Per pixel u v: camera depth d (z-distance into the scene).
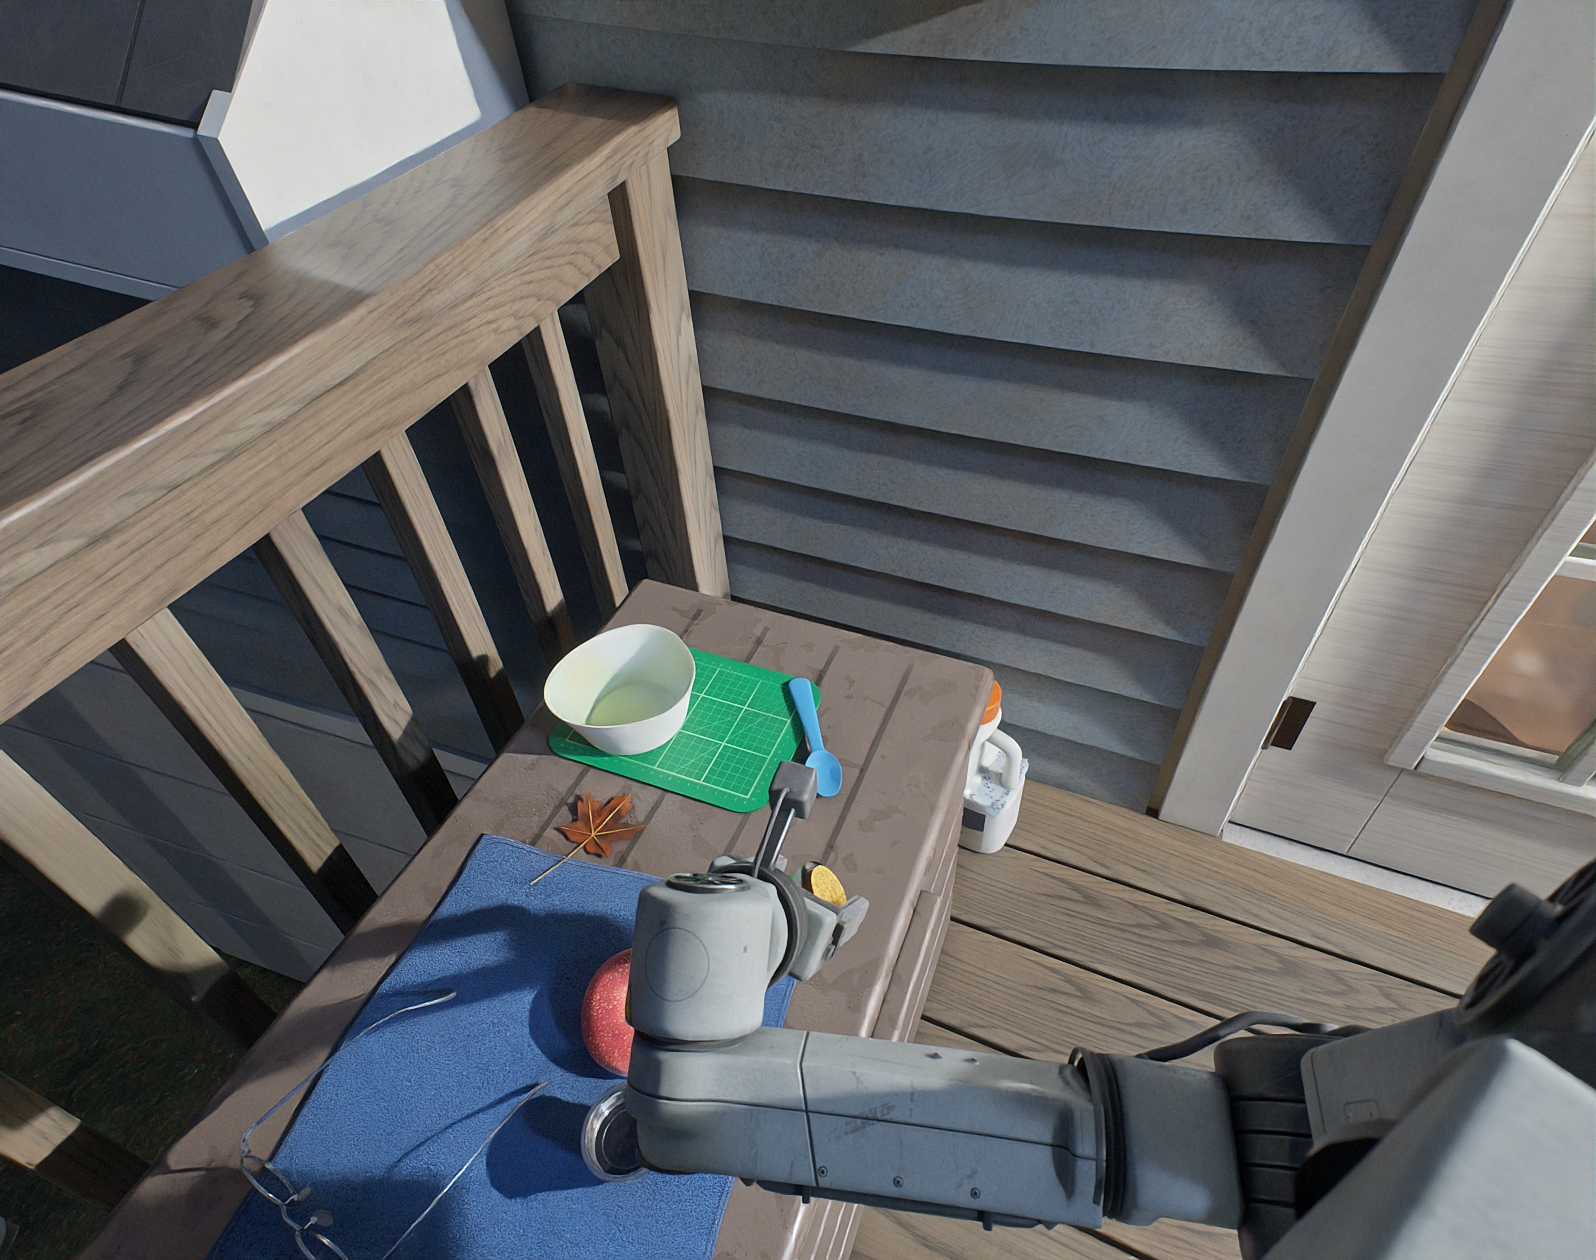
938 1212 0.436
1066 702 1.408
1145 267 0.961
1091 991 1.308
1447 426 0.981
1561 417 0.944
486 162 0.895
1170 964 1.333
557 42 1.045
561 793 0.900
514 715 1.148
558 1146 0.690
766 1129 0.436
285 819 0.870
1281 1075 0.407
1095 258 0.973
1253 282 0.937
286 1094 0.727
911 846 0.846
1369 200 0.861
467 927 0.808
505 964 0.783
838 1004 0.749
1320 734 1.297
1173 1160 0.411
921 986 1.166
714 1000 0.437
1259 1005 1.294
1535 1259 0.130
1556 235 0.855
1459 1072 0.151
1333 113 0.836
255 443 0.707
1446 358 0.916
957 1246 1.115
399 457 0.882
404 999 0.768
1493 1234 0.131
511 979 0.774
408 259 0.758
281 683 2.393
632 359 1.153
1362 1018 1.284
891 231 1.032
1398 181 0.847
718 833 0.862
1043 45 0.870
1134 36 0.843
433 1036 0.747
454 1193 0.674
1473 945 1.352
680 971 0.437
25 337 1.778
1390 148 0.837
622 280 1.083
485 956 0.789
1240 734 1.311
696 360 1.222
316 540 0.821
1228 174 0.884
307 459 0.748
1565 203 0.840
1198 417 1.040
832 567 1.405
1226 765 1.360
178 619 2.351
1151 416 1.057
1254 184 0.882
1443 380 0.929
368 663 0.909
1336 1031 0.428
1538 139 0.796
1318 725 1.288
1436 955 1.342
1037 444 1.126
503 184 0.860
